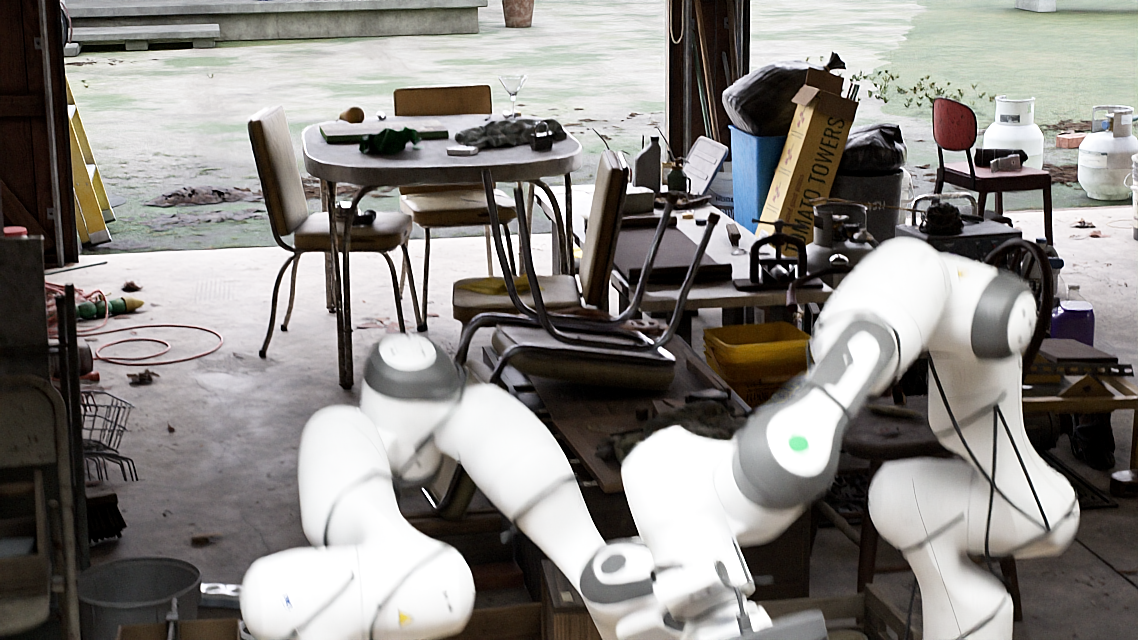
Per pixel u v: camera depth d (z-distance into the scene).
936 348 2.217
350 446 2.292
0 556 3.693
